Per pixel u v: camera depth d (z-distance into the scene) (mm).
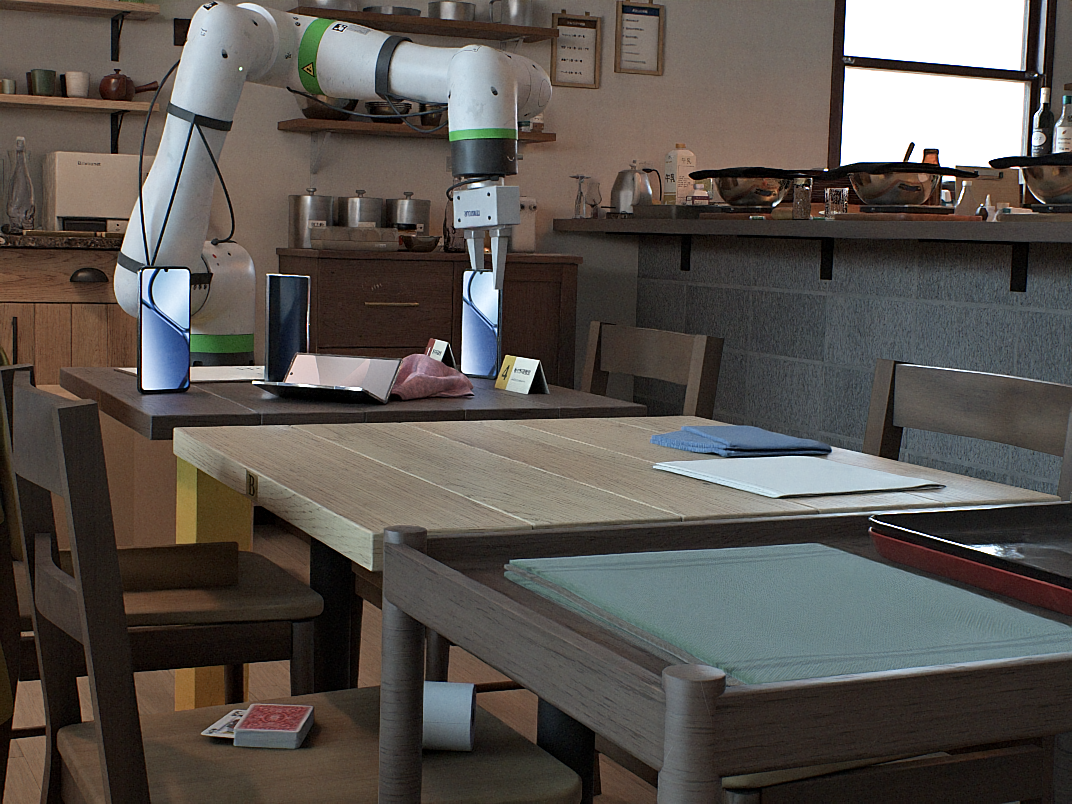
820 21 5927
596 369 2700
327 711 1683
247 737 1560
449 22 5102
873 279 4497
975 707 827
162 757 1521
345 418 2018
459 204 2534
